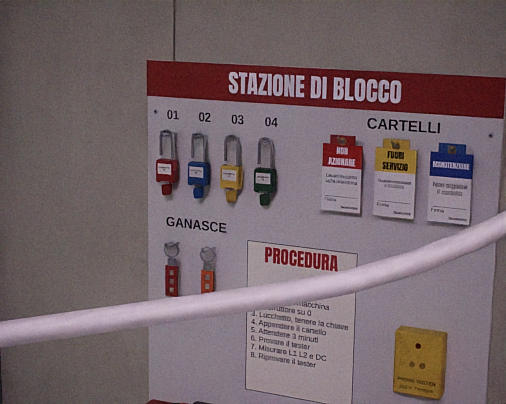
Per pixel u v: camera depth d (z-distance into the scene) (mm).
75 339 2276
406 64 1866
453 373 1918
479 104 1811
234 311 276
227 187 2005
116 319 270
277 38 1959
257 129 1996
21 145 2246
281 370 2063
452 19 1818
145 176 2131
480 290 1870
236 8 1983
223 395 2131
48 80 2188
